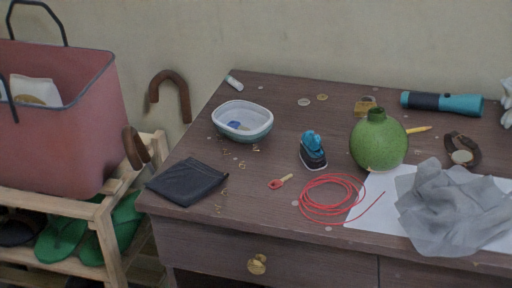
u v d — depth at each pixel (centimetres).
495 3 182.5
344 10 195.3
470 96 188.1
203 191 178.9
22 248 232.2
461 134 177.9
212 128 196.3
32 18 227.2
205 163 187.3
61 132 204.8
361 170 180.4
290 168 183.2
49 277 249.7
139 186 246.7
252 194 178.3
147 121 232.7
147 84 225.9
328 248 171.0
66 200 215.9
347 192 175.9
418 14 189.7
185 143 193.2
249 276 182.7
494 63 189.8
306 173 181.5
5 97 226.8
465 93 196.1
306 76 208.0
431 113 192.3
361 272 171.4
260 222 171.9
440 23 189.1
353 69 202.6
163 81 223.6
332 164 182.8
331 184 178.2
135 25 217.1
